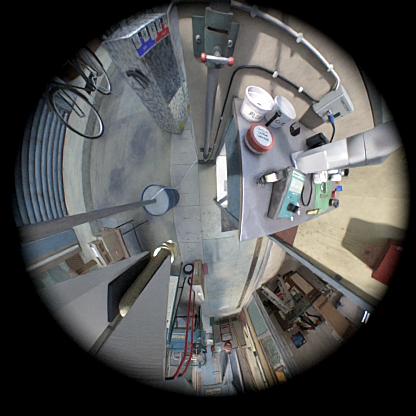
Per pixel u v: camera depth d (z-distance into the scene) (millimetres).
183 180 926
